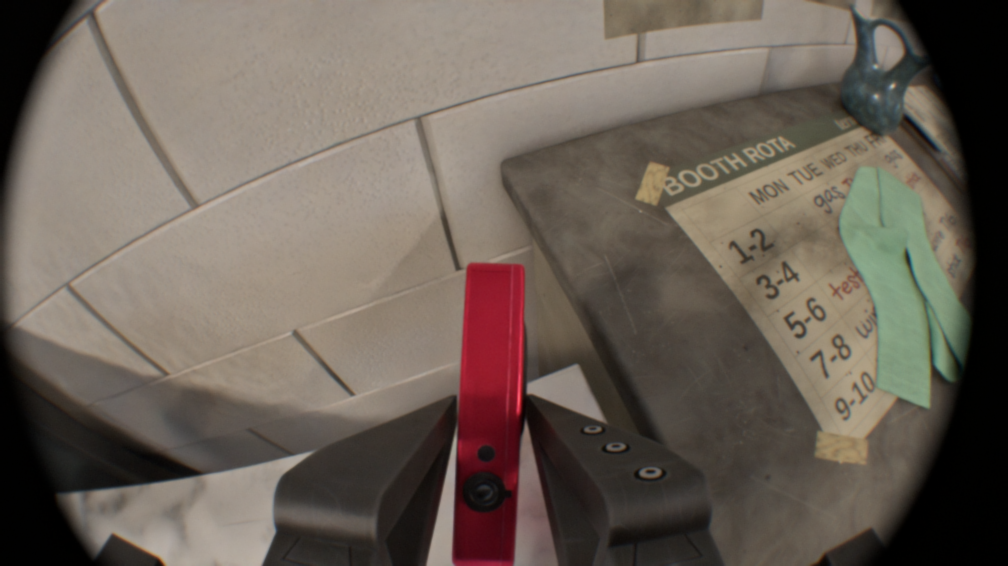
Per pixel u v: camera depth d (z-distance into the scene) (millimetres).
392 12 265
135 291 344
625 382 255
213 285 384
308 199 359
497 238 483
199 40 221
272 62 259
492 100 350
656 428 232
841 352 231
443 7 275
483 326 132
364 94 307
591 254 309
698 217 317
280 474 224
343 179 358
